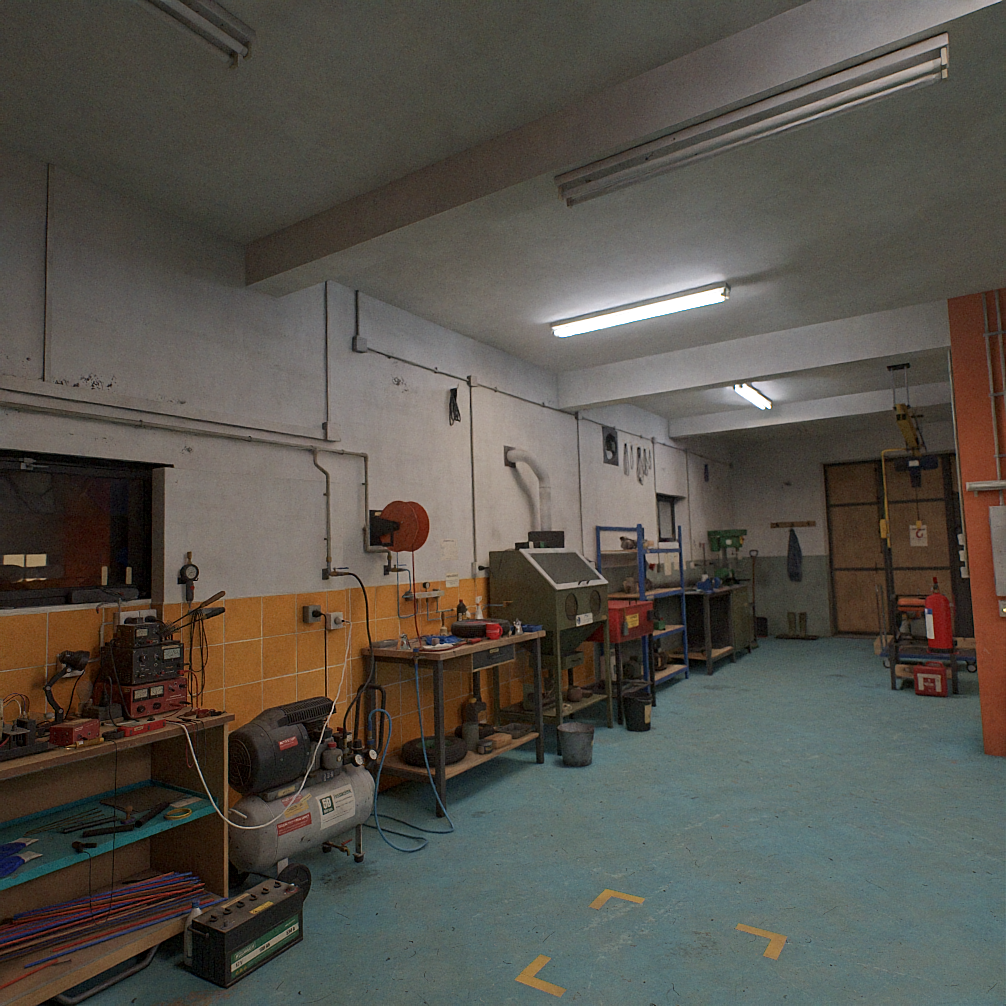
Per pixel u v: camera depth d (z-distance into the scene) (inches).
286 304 146.71
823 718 214.24
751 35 84.72
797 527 410.09
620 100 94.17
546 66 90.60
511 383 220.74
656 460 324.72
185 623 118.31
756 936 95.94
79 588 112.62
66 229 110.46
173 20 77.37
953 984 84.27
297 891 98.59
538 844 128.37
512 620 193.93
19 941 88.56
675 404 306.54
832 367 200.98
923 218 136.70
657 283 165.96
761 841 126.66
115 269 116.63
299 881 108.26
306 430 147.42
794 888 108.99
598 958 91.92
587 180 99.67
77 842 88.56
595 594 215.89
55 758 83.08
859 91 79.68
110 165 109.95
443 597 183.89
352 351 162.18
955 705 225.70
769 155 112.91
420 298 170.87
